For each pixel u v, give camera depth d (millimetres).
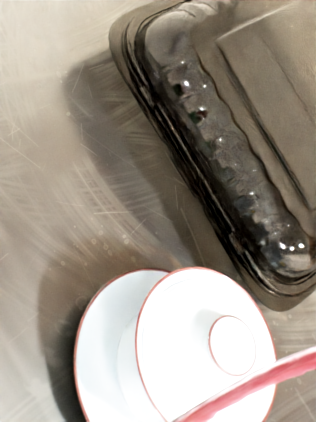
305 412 622
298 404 621
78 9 638
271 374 339
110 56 639
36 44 605
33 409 509
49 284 544
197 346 497
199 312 508
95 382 528
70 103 604
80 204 579
